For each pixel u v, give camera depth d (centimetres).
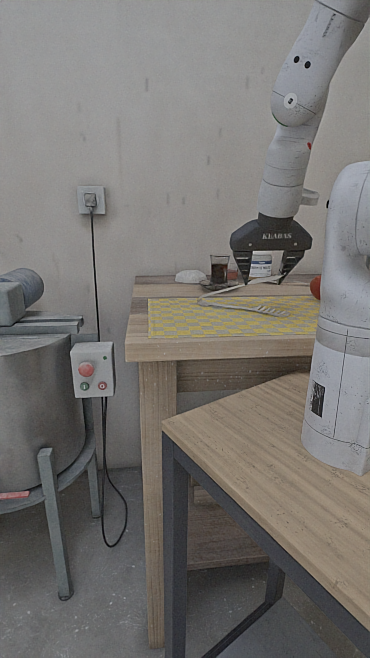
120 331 126.5
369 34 104.7
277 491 35.3
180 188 112.8
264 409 50.6
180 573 55.2
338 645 86.1
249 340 56.9
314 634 67.1
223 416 48.7
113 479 140.1
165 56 100.5
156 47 99.5
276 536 31.3
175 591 55.7
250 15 99.6
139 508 126.2
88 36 96.8
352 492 35.3
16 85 98.6
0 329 82.8
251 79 104.9
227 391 140.3
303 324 65.0
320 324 37.6
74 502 128.6
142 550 110.2
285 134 53.3
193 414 49.1
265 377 65.4
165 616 60.2
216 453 40.9
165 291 94.0
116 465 145.8
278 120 48.2
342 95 109.3
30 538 114.0
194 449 41.6
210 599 96.2
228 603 95.2
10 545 111.5
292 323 65.6
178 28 98.6
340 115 111.2
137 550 110.2
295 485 36.1
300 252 65.8
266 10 99.7
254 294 91.4
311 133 52.3
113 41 97.9
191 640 86.8
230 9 98.6
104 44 97.8
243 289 97.8
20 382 75.5
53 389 82.3
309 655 63.8
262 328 62.4
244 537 93.6
